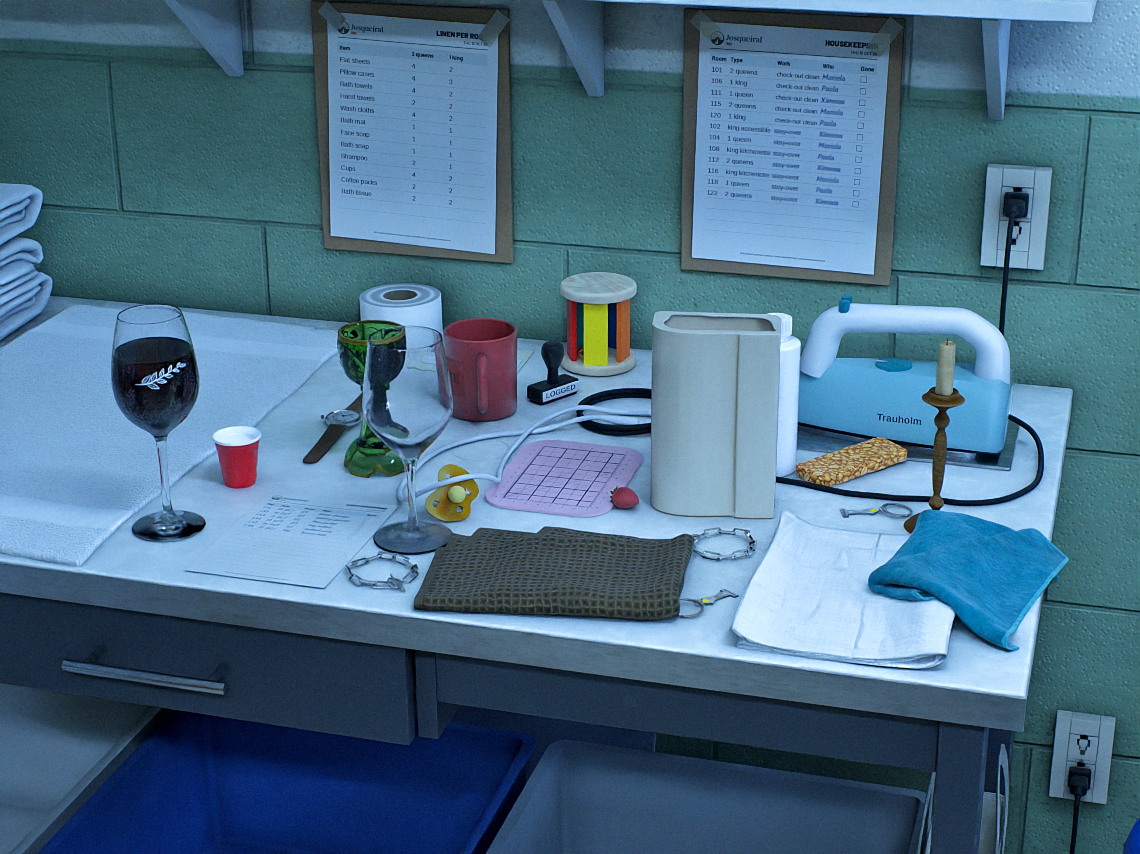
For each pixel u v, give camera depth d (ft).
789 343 6.491
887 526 6.268
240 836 8.442
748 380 6.145
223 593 5.873
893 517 6.332
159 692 6.179
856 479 6.621
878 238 7.411
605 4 7.401
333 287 8.162
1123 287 7.236
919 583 5.640
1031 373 7.453
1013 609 5.711
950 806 5.559
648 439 6.964
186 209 8.224
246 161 8.064
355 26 7.691
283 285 8.225
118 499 6.458
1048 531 6.228
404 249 7.985
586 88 7.439
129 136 8.175
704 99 7.403
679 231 7.645
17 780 8.691
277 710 6.073
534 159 7.707
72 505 6.423
